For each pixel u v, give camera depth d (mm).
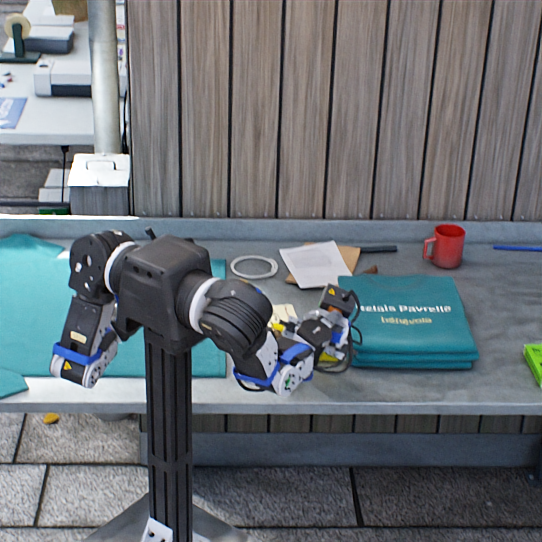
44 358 2435
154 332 1978
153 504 2188
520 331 2599
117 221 2914
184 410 2075
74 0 4643
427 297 2608
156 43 2697
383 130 2829
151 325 1927
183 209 2921
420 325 2501
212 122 2803
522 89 2787
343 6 2667
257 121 2806
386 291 2624
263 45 2708
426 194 2923
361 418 3280
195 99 2771
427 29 2702
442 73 2759
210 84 2753
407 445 3339
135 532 2417
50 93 3934
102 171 3154
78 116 3792
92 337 2033
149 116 2789
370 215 2954
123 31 4629
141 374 2395
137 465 3354
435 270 2842
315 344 2101
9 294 2667
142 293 1909
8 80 4062
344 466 3371
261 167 2869
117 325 1995
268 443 3318
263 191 2903
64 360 2072
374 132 2831
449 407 2346
